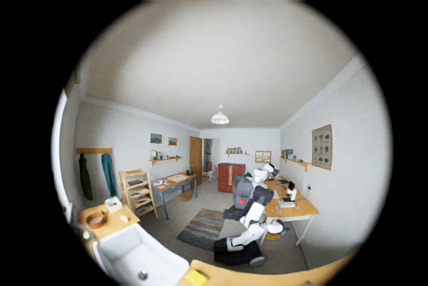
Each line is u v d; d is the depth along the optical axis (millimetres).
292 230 1075
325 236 378
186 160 3089
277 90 928
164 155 2183
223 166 3069
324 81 475
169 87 911
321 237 425
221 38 359
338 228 273
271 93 1023
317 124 924
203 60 573
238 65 633
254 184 729
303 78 584
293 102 1116
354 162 320
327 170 711
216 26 261
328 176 676
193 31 283
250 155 3249
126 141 1210
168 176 2234
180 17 158
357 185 245
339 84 347
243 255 708
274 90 942
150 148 1770
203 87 1000
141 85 723
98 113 613
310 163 1121
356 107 241
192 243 988
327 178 688
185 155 3036
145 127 1605
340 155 514
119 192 987
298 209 843
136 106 1193
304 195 1149
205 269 239
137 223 453
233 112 1857
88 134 499
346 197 336
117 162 1032
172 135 2436
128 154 1258
